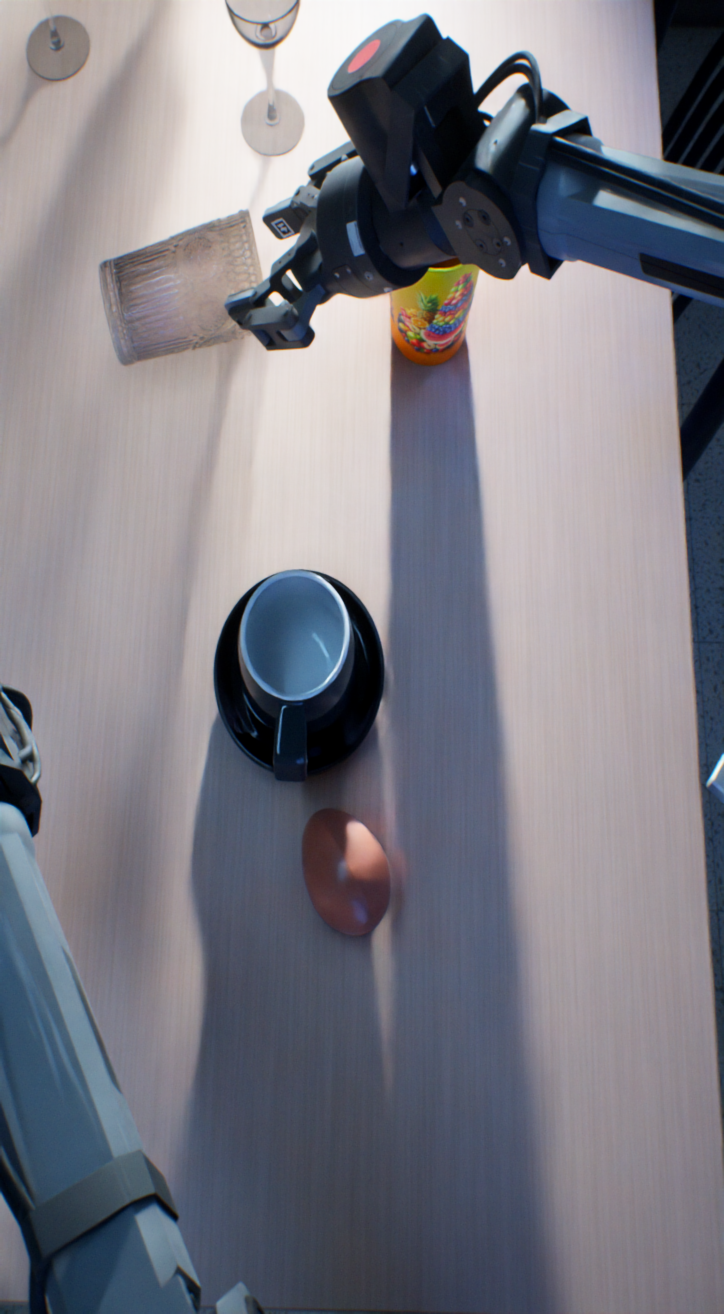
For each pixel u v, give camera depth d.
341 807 0.892
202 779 0.897
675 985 0.859
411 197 0.732
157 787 0.896
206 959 0.862
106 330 1.000
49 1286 0.452
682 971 0.862
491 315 1.006
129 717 0.910
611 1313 0.801
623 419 0.980
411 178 0.731
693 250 0.595
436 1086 0.839
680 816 0.892
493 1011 0.853
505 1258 0.810
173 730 0.907
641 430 0.978
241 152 1.048
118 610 0.933
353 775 0.899
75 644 0.925
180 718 0.910
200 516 0.955
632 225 0.617
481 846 0.885
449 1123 0.833
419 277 0.804
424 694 0.916
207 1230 0.813
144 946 0.864
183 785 0.896
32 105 1.060
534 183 0.645
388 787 0.897
